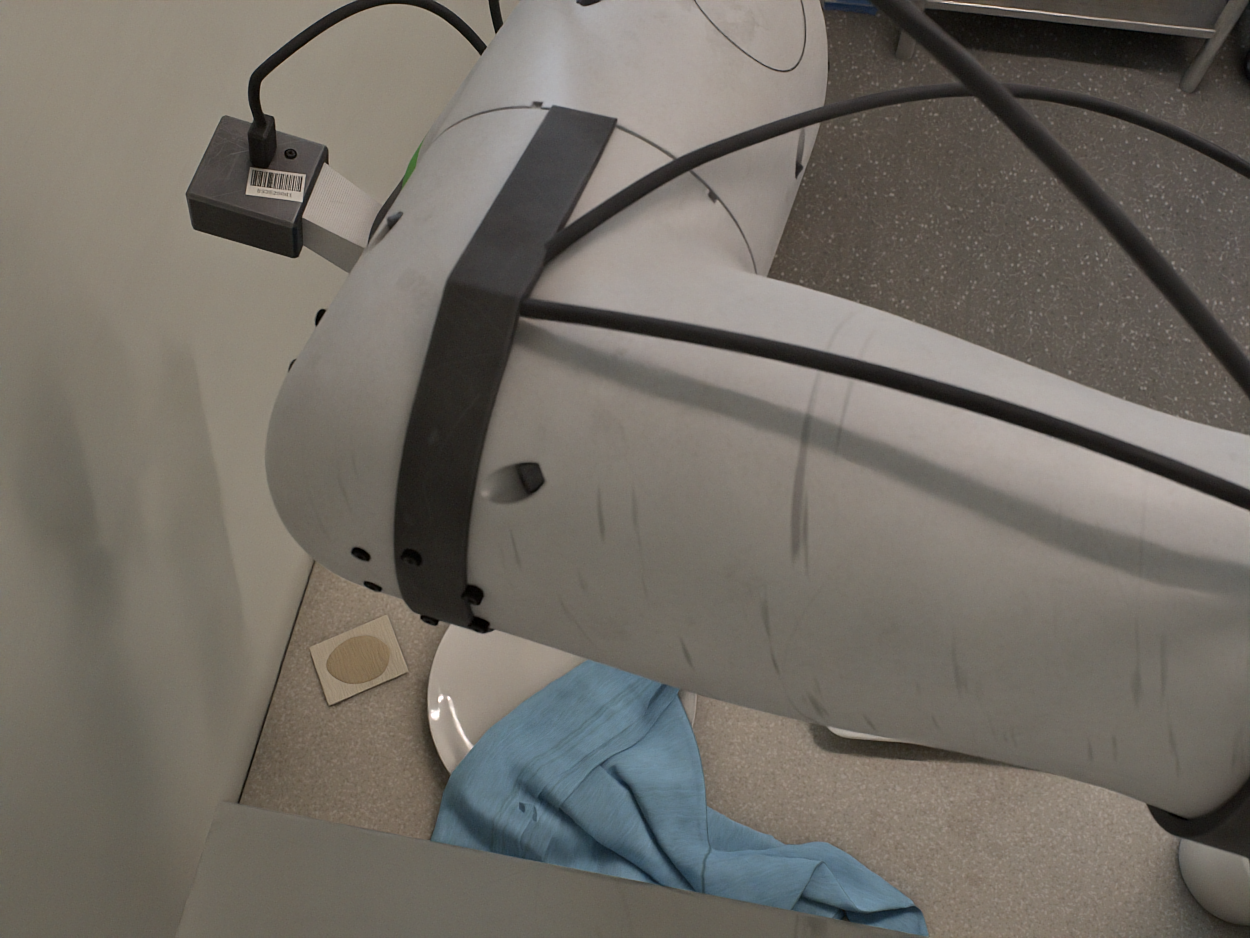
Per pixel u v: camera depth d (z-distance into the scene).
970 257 2.061
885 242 2.081
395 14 0.884
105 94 0.523
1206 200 2.098
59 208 0.503
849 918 0.760
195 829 0.749
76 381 0.536
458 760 0.803
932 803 0.796
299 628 0.865
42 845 0.569
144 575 0.629
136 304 0.578
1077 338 1.982
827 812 0.796
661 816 0.769
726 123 0.291
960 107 2.210
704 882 0.753
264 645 0.818
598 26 0.294
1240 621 0.217
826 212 2.114
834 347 0.238
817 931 0.359
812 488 0.225
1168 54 2.250
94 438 0.559
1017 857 0.779
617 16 0.296
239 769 0.808
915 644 0.228
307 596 0.876
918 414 0.230
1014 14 2.123
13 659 0.521
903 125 2.195
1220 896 0.726
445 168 0.276
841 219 2.106
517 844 0.769
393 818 0.803
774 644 0.235
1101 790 0.796
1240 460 0.234
